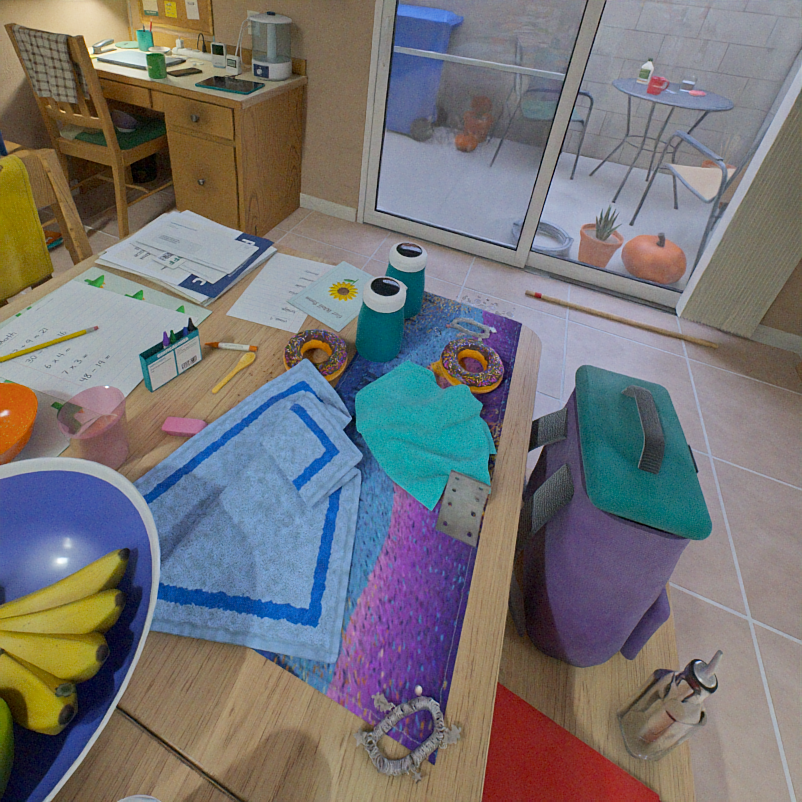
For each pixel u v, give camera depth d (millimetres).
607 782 592
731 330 1992
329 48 2279
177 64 2358
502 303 2145
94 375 720
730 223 1828
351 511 578
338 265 1022
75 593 442
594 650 644
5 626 423
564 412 718
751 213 1772
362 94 2314
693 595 1198
